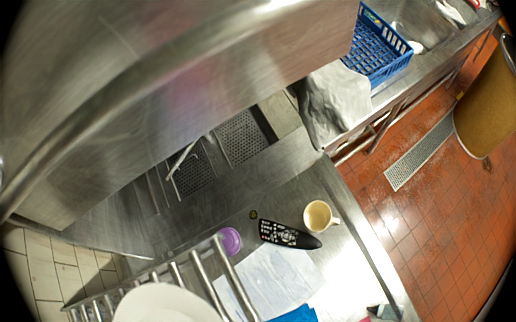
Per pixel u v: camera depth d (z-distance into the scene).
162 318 0.267
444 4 1.288
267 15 0.182
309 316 0.610
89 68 0.187
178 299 0.270
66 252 0.369
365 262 0.656
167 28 0.210
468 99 1.423
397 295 0.579
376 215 1.507
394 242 1.415
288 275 0.671
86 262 0.421
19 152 0.181
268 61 0.327
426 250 1.347
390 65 0.804
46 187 0.247
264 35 0.285
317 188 0.765
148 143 0.320
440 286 1.218
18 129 0.164
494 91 1.070
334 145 0.838
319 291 0.642
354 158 1.681
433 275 1.264
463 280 1.182
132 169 0.341
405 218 1.464
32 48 0.129
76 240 0.384
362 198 1.565
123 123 0.267
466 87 1.802
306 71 0.390
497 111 1.089
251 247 0.718
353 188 1.600
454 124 1.651
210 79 0.297
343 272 0.655
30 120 0.171
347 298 0.621
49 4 0.116
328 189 0.750
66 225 0.335
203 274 0.294
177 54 0.171
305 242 0.686
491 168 1.458
